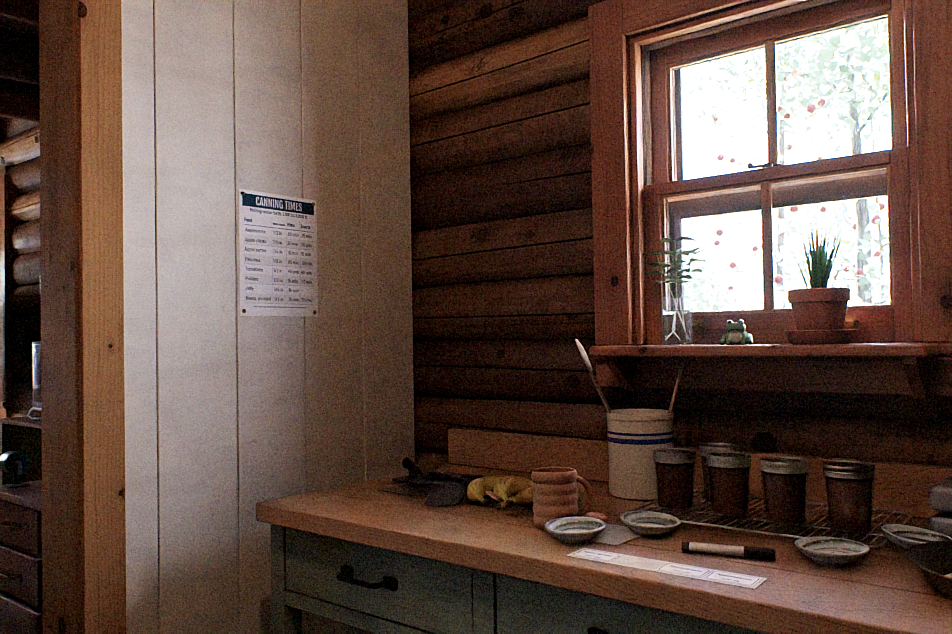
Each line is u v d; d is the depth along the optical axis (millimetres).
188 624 1628
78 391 1470
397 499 1593
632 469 1544
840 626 889
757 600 953
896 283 1445
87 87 1482
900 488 1374
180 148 1642
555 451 1826
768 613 939
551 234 1884
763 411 1575
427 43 2148
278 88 1838
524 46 1950
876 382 1419
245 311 1749
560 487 1306
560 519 1290
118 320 1515
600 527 1224
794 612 920
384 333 2080
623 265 1739
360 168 2034
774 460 1282
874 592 975
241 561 1728
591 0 1839
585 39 1828
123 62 1553
